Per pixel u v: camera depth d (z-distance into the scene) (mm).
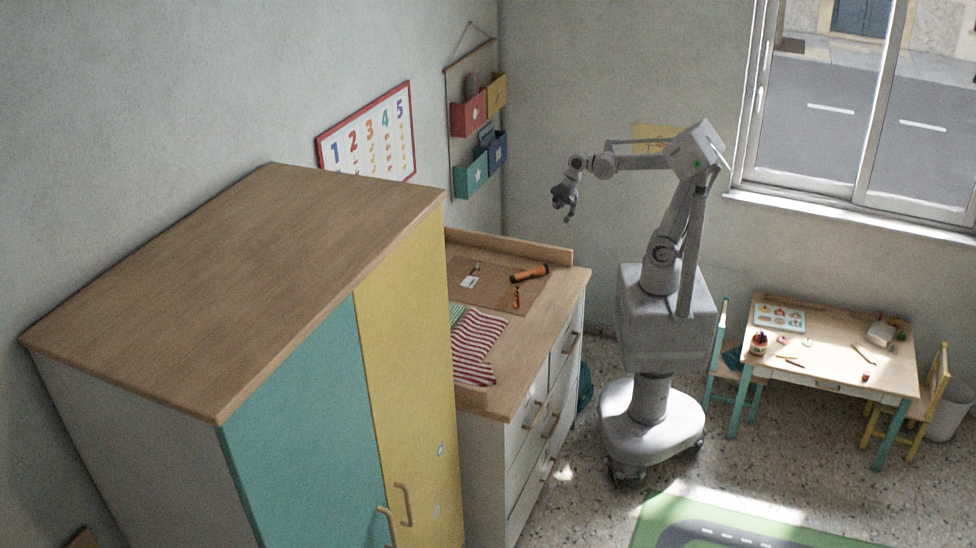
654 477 3122
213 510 1313
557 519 2949
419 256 1700
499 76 3278
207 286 1409
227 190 1780
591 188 3534
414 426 1876
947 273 3001
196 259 1499
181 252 1526
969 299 3014
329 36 2079
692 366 2721
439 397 2002
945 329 3141
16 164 1218
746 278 3450
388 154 2549
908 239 3004
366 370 1564
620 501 3017
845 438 3251
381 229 1584
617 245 3647
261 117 1878
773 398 3513
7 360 1277
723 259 3448
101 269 1473
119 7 1358
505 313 2650
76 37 1278
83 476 1514
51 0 1201
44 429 1390
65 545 1474
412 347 1767
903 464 3083
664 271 2612
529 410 2501
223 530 1345
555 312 2648
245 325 1297
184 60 1570
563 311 2652
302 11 1932
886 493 2950
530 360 2422
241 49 1742
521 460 2545
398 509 1885
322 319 1337
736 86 2981
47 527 1426
